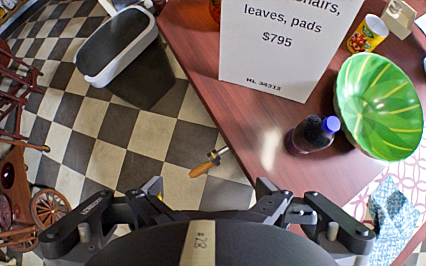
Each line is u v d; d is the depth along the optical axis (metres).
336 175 0.368
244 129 0.405
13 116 1.343
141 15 0.739
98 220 0.076
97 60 0.687
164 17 0.504
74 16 1.619
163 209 0.075
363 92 0.394
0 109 1.369
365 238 0.054
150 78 0.989
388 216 0.309
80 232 0.057
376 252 0.312
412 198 0.335
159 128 1.214
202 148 1.166
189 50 0.465
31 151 1.230
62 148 1.218
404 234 0.300
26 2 1.785
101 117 1.261
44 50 1.528
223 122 0.411
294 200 0.109
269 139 0.397
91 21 1.556
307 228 0.097
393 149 0.318
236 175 1.115
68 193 1.126
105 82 0.725
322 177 0.369
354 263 0.054
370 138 0.367
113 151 1.191
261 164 0.385
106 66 0.689
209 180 1.115
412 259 0.859
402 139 0.319
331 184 0.364
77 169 1.170
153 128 1.216
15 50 1.614
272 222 0.072
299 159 0.382
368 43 0.381
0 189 0.928
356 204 0.347
